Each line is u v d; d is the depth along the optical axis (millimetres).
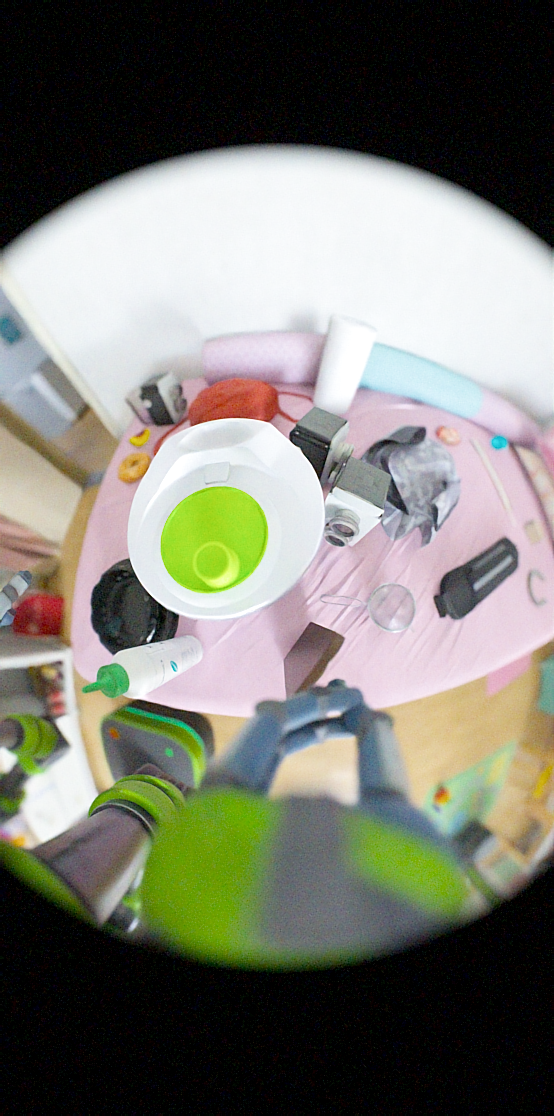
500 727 578
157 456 202
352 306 286
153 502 203
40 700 555
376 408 431
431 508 280
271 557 182
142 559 184
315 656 161
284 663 256
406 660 276
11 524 529
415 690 263
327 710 95
